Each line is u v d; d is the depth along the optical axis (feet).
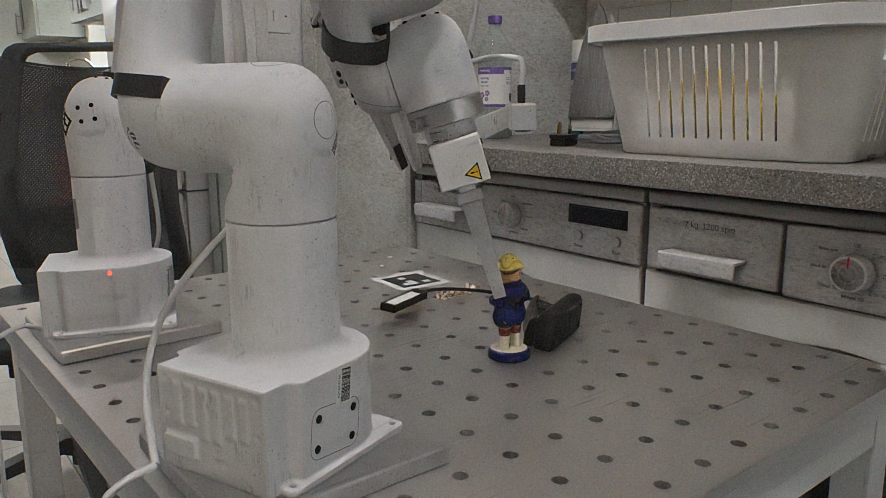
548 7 6.027
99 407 2.236
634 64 3.813
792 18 3.118
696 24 3.439
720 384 2.381
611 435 2.028
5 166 6.613
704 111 3.603
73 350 2.600
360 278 3.805
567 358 2.624
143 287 2.806
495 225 4.717
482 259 2.480
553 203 4.300
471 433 2.066
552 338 2.651
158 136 1.759
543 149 4.321
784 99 3.302
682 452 1.929
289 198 1.668
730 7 5.276
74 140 2.714
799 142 3.313
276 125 1.629
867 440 2.416
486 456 1.914
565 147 4.477
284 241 1.685
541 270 4.463
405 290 3.562
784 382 2.395
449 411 2.189
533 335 2.700
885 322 2.982
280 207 1.667
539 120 6.154
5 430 6.753
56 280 2.707
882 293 2.965
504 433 2.044
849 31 3.068
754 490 1.891
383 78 2.337
